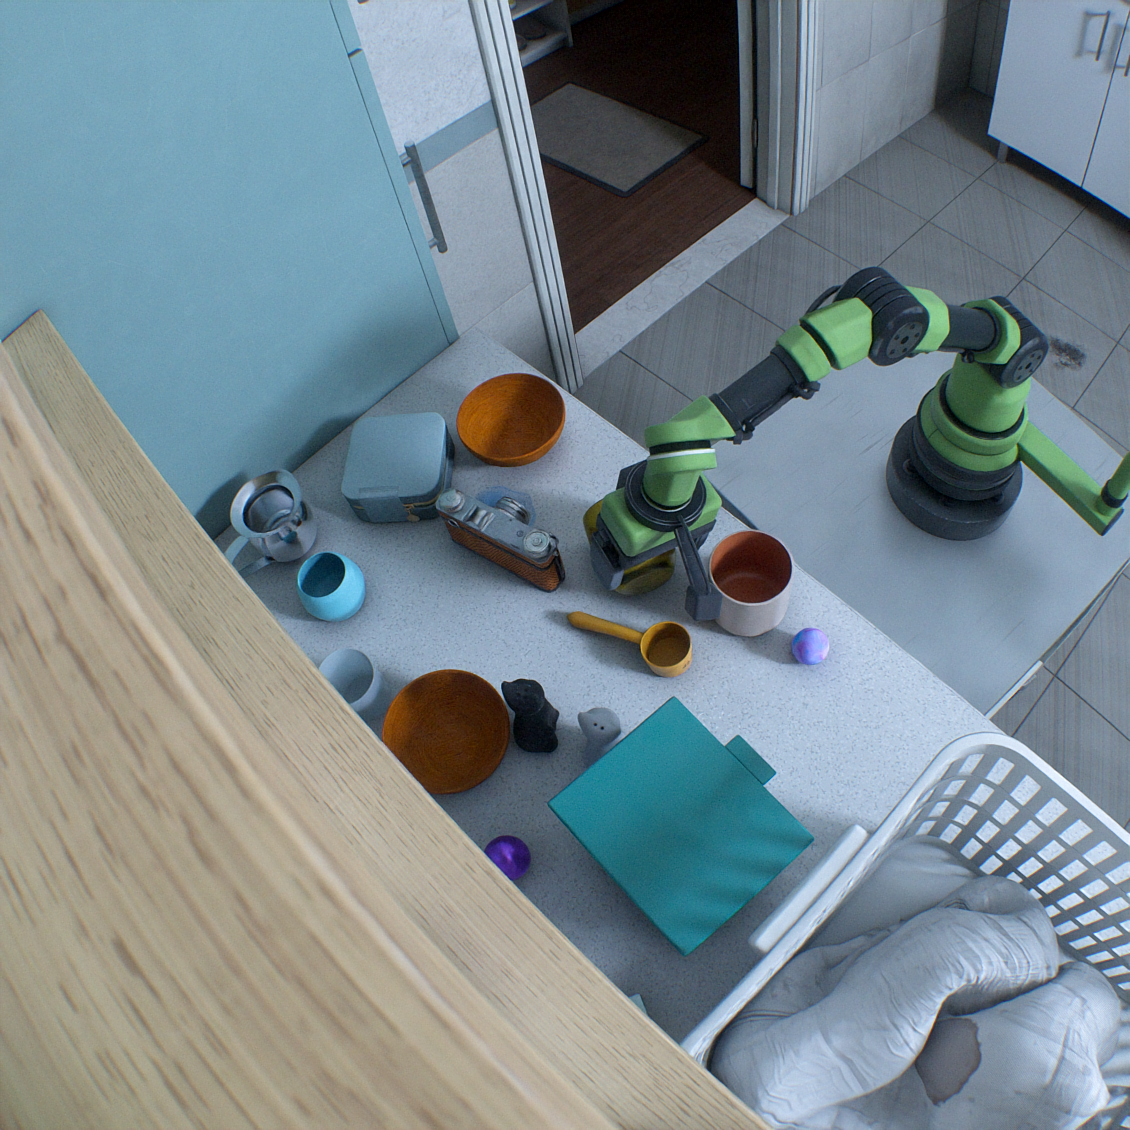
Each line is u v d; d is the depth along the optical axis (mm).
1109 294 2150
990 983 565
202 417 880
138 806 108
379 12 1133
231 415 909
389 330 1003
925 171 2451
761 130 2212
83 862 105
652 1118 338
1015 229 2299
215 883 102
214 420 895
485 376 1062
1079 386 2014
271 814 106
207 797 108
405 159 906
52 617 124
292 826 105
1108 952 619
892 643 842
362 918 99
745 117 2226
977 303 798
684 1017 706
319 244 849
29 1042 93
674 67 2849
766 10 1849
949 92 2608
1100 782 1566
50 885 104
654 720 691
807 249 2326
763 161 2304
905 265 2263
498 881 398
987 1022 547
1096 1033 515
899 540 1062
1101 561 1010
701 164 2551
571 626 895
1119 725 1613
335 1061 90
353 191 834
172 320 777
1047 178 2406
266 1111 88
